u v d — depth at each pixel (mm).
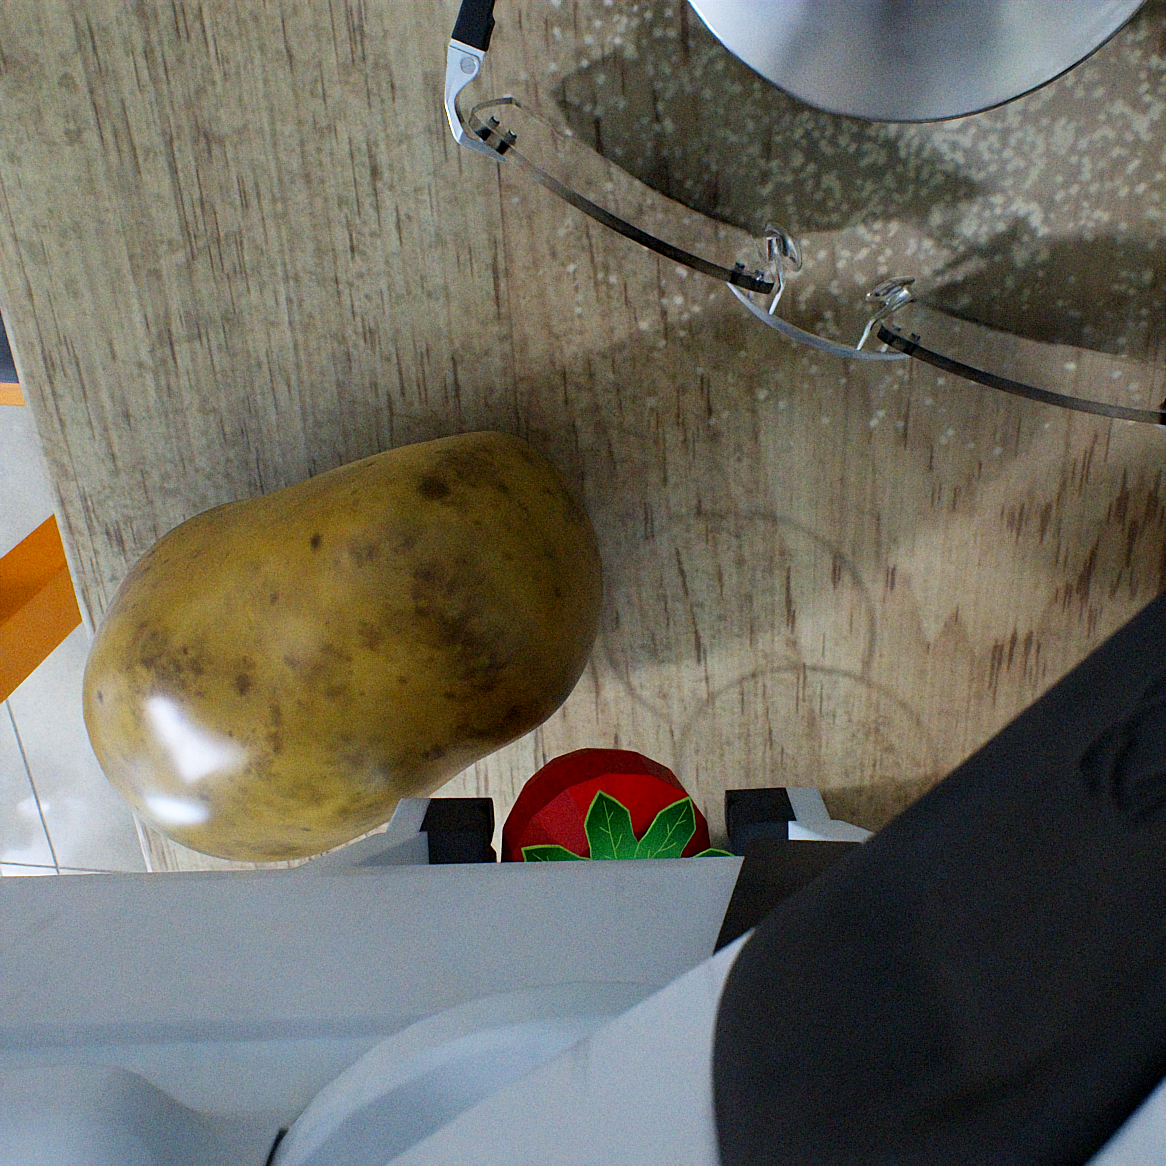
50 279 261
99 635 232
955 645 267
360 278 250
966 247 230
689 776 293
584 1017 103
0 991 138
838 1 180
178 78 238
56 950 146
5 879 166
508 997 107
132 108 242
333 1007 133
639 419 255
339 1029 131
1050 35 182
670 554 268
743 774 290
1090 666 56
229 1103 121
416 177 240
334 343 258
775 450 253
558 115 230
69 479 283
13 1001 136
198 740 215
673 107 227
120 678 220
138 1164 98
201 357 264
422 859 199
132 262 257
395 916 151
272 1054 129
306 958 143
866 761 284
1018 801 54
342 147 239
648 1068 57
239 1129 111
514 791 303
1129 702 53
